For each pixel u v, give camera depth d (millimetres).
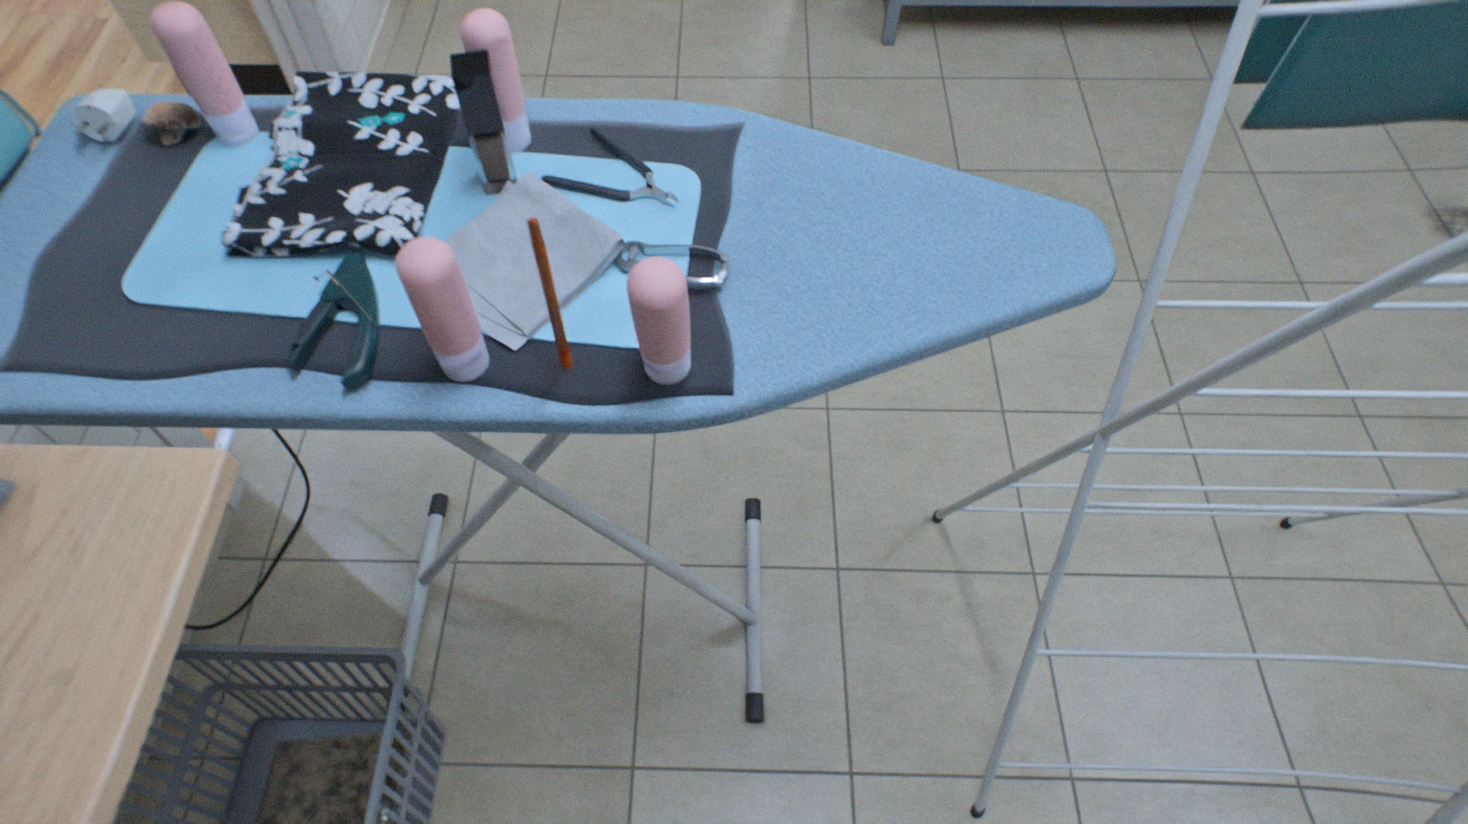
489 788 1377
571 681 1463
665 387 707
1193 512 1482
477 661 1483
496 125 759
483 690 1457
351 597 1545
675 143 861
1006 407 1744
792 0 2467
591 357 724
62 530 625
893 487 1651
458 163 842
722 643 1495
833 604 1530
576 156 852
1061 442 1700
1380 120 811
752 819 1350
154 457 657
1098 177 2084
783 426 1725
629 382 710
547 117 884
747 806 1360
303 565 1578
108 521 629
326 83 880
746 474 1668
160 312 753
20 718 558
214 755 1406
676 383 709
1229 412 1733
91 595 599
